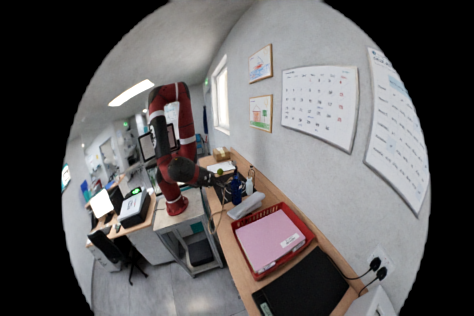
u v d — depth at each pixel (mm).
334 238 449
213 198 860
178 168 382
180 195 792
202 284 1118
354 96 190
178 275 1155
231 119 1359
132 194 865
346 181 352
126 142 2818
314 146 465
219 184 569
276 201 821
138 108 2547
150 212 957
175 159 379
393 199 149
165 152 442
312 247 531
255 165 1087
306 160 537
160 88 331
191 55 1025
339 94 244
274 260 475
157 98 342
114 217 816
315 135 428
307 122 442
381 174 187
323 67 236
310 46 219
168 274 1134
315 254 438
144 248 938
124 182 979
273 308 298
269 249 517
